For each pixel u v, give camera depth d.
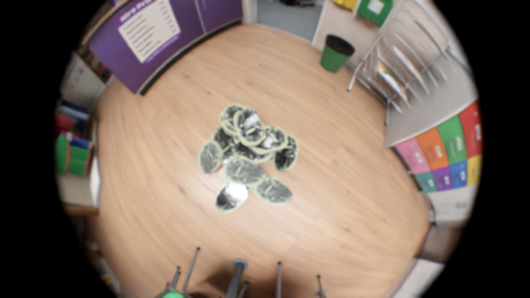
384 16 0.251
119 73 0.363
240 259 0.456
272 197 0.561
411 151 0.463
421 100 0.355
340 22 0.578
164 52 0.649
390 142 0.615
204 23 0.735
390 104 0.775
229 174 0.537
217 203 0.537
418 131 0.357
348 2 0.364
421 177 0.451
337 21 0.587
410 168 0.581
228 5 0.726
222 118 0.588
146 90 0.739
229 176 0.537
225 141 0.589
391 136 0.627
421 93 0.355
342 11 0.477
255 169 0.549
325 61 0.783
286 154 0.600
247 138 0.536
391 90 0.710
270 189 0.572
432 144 0.279
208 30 0.838
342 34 0.666
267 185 0.577
